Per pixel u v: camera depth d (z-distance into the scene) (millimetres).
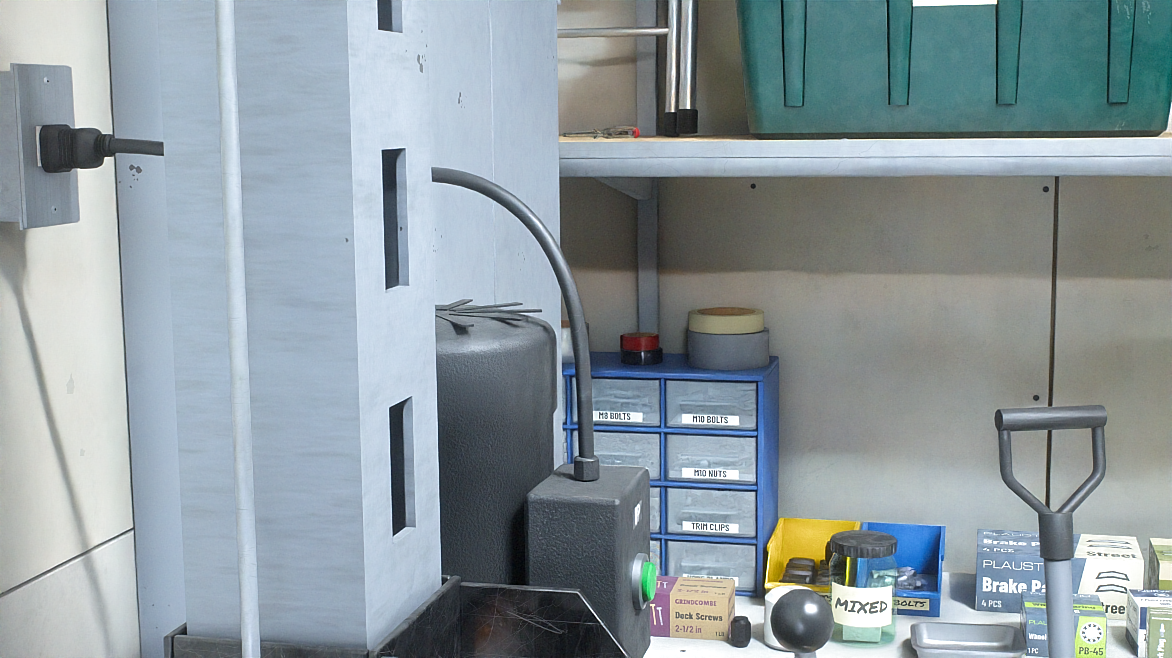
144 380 1370
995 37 1745
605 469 1116
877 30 1773
